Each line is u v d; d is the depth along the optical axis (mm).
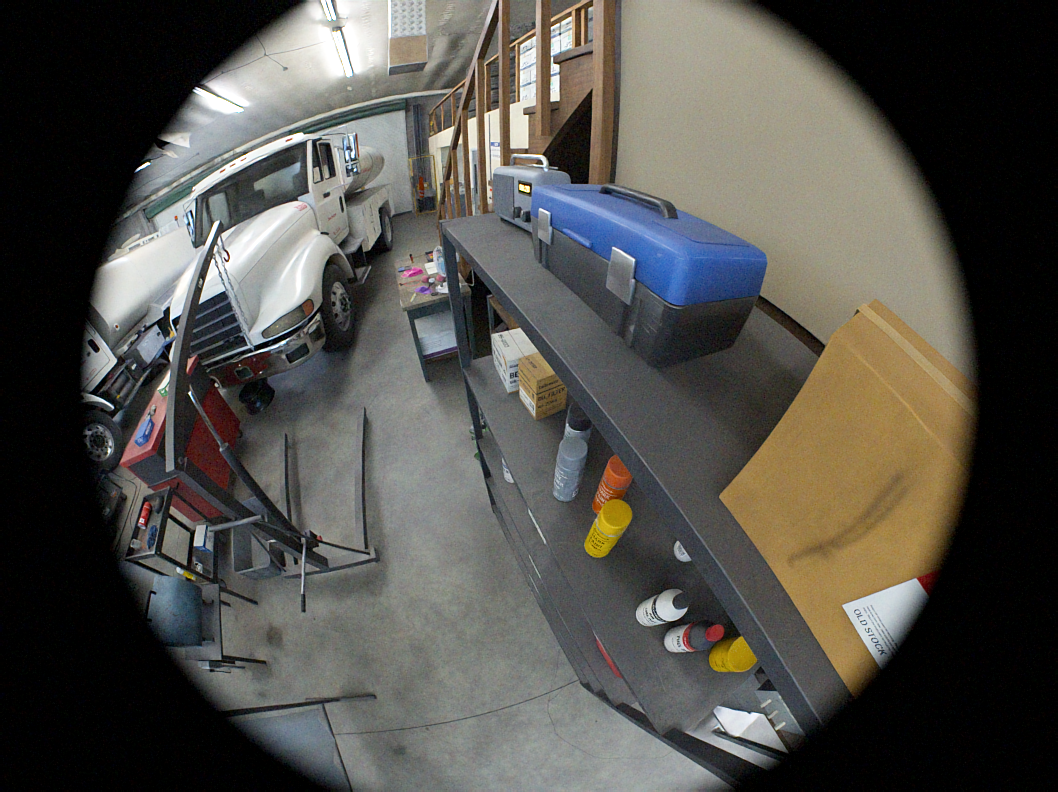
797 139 248
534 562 1051
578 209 350
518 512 1203
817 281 343
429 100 6578
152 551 724
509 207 656
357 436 2286
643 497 779
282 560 1556
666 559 648
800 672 91
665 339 289
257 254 1888
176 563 840
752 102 275
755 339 377
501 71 873
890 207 163
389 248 5899
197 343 1832
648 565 642
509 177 601
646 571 631
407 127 6994
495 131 3291
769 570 160
